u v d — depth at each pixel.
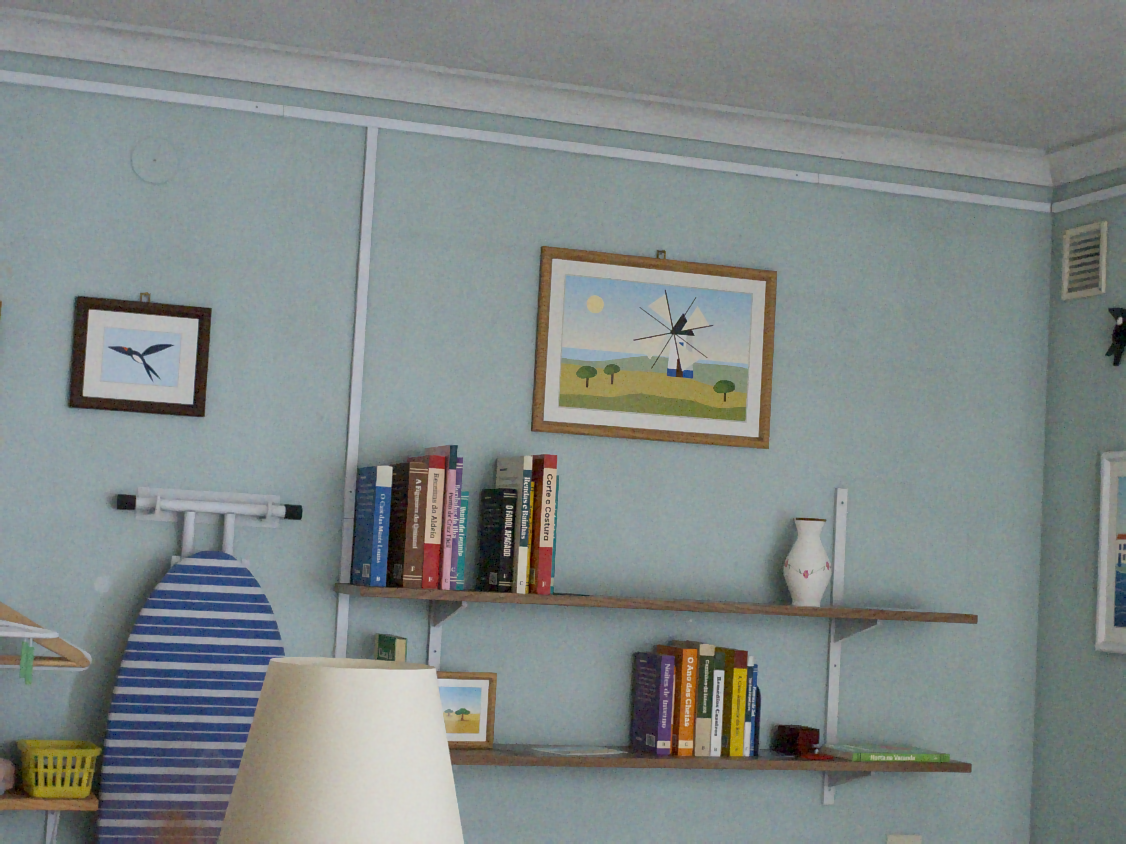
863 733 3.972
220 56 3.570
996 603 4.089
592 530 3.799
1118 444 3.896
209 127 3.588
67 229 3.494
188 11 3.384
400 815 2.516
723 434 3.893
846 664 3.967
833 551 3.963
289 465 3.608
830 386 3.985
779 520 3.932
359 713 2.529
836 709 3.941
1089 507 3.974
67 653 3.253
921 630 4.028
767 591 3.916
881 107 3.814
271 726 2.558
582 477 3.797
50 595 3.455
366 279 3.662
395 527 3.555
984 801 4.058
